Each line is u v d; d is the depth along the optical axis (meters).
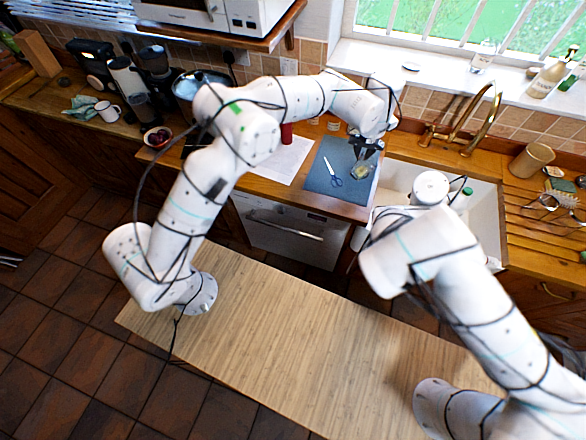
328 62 1.102
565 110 0.935
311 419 0.736
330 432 0.721
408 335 0.846
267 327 0.863
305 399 0.761
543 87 0.931
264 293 0.920
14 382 1.452
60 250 1.871
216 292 0.916
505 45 1.042
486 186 1.159
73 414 1.377
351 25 1.162
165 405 1.398
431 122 1.164
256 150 0.477
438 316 0.424
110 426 1.351
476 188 1.188
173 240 0.502
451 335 1.564
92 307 1.665
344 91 0.690
